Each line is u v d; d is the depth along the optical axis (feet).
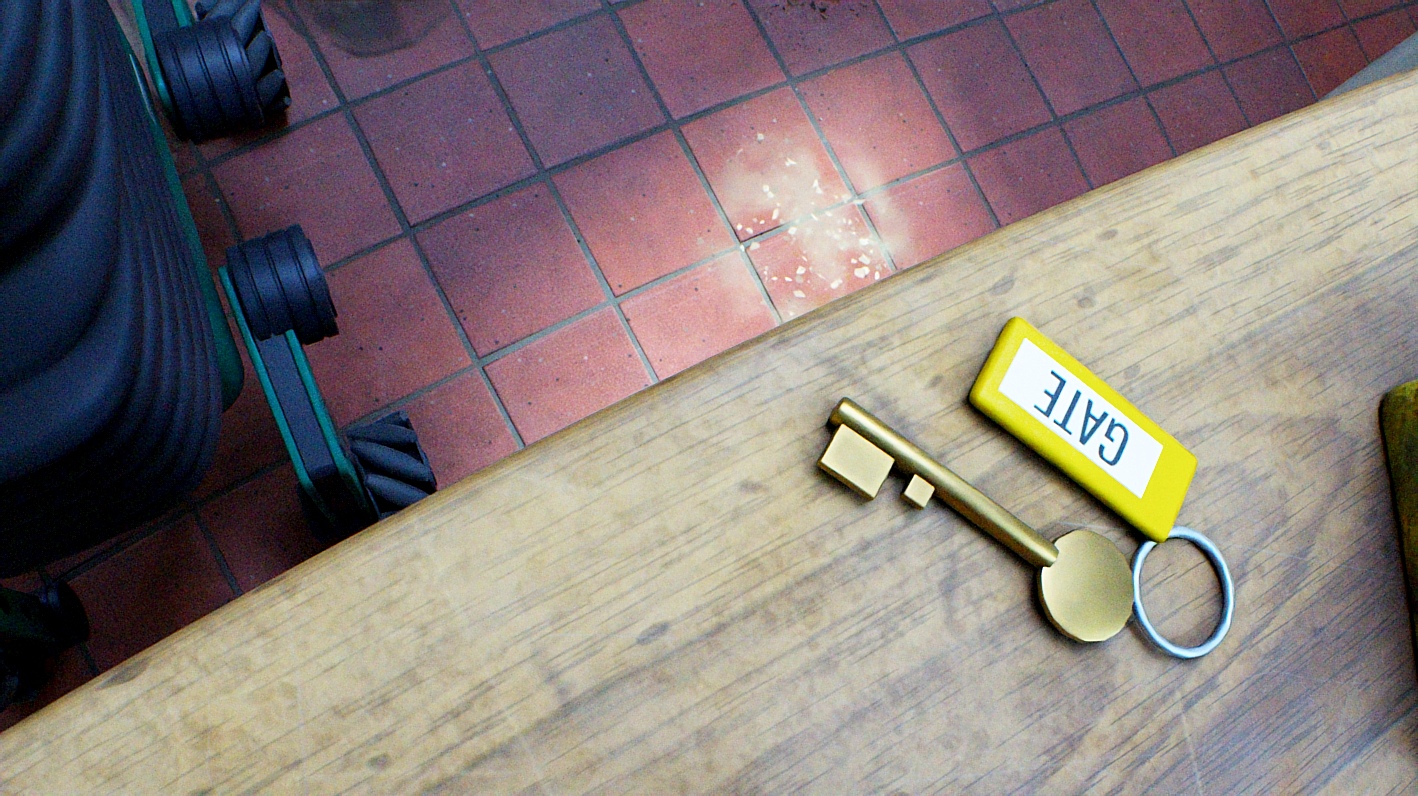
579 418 3.463
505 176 3.391
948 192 3.901
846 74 3.784
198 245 2.343
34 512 1.661
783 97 3.701
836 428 0.599
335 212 3.217
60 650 2.765
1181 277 0.689
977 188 3.946
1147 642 0.673
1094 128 4.119
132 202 1.602
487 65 3.376
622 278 3.515
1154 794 0.673
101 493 1.777
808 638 0.602
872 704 0.614
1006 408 0.624
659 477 0.577
